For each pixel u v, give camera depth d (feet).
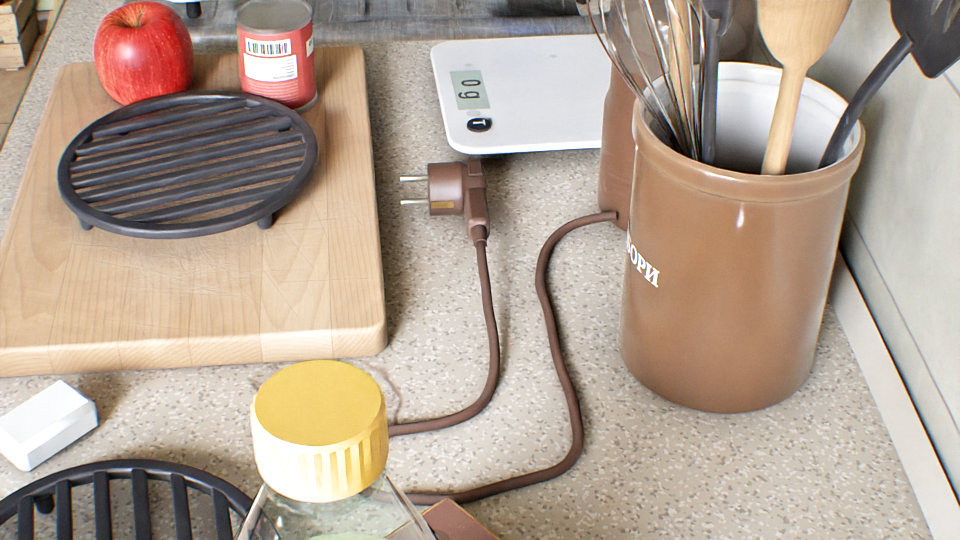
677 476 2.287
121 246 2.695
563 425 2.390
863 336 2.563
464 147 3.047
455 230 2.878
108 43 3.023
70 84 3.255
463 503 2.222
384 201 2.966
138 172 2.833
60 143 3.024
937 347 2.274
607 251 2.822
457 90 3.256
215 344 2.470
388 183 3.025
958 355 2.184
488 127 3.102
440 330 2.603
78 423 2.303
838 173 2.127
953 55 1.862
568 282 2.733
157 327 2.486
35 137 3.055
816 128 2.364
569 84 3.291
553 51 3.434
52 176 2.909
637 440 2.360
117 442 2.335
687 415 2.413
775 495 2.250
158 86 3.078
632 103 2.686
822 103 2.343
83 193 2.749
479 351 2.554
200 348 2.472
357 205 2.823
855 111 2.070
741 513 2.216
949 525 2.155
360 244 2.709
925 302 2.324
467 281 2.732
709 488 2.264
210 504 2.219
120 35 3.015
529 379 2.490
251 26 2.988
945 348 2.239
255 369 2.502
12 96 9.053
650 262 2.312
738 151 2.494
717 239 2.183
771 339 2.309
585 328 2.613
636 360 2.460
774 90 2.403
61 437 2.281
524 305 2.670
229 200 2.734
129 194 2.780
